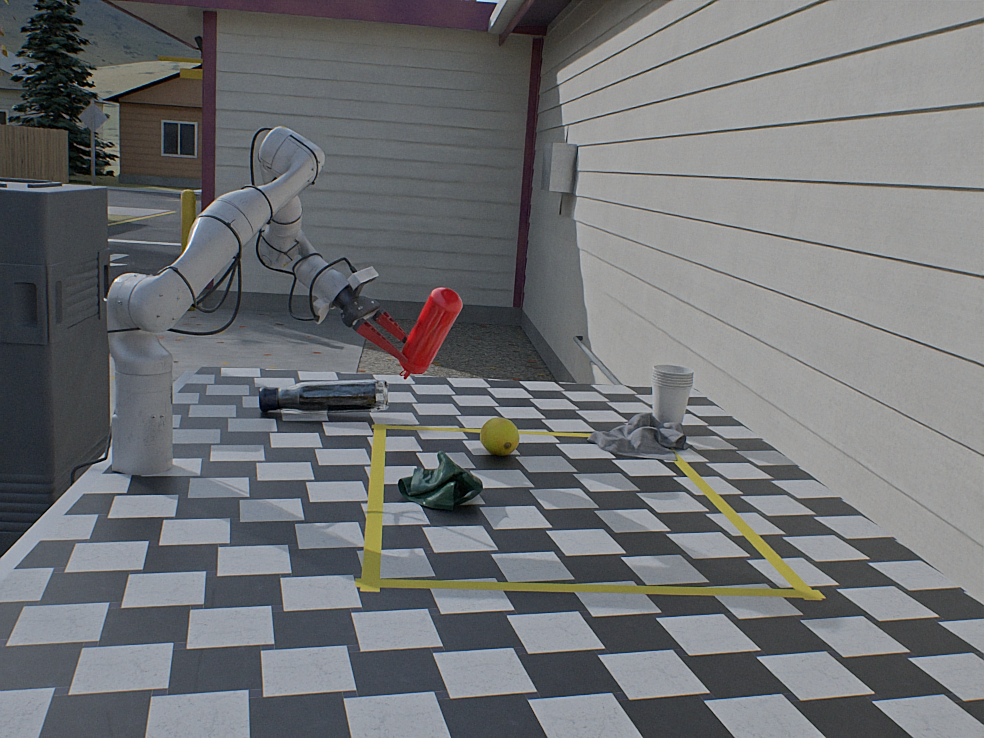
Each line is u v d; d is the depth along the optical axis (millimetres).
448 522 1481
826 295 2292
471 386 2413
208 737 895
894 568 1423
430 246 8188
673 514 1589
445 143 8014
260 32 7712
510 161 8092
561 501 1613
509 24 7006
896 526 1921
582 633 1153
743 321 2847
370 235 8131
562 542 1434
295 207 1935
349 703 969
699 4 3459
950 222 1785
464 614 1180
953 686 1087
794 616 1239
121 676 987
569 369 5782
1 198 2157
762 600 1281
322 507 1506
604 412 2244
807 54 2474
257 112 7849
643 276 4083
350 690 992
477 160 8067
